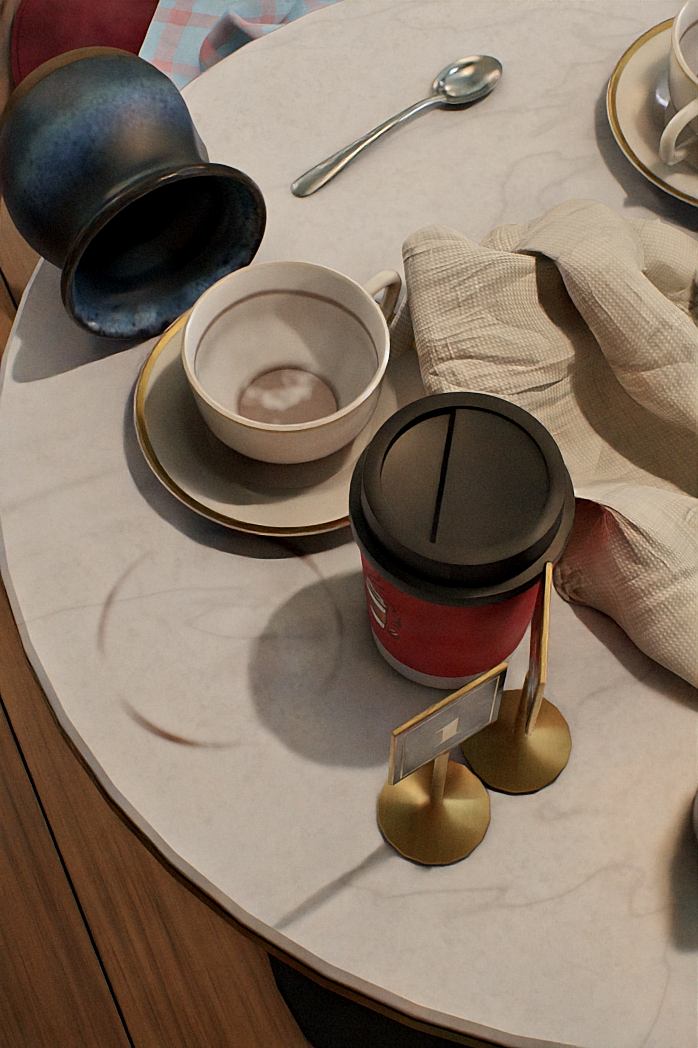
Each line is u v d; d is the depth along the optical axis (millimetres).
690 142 872
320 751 745
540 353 785
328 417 750
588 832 728
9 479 809
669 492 770
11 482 808
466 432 679
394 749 633
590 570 772
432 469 675
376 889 716
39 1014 1426
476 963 702
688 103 859
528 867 721
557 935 707
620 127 892
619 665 765
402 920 710
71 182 781
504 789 734
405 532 656
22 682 1567
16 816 1507
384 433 677
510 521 660
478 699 645
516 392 783
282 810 732
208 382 803
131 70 797
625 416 818
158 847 728
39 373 837
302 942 706
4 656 1579
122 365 839
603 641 770
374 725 751
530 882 718
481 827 725
